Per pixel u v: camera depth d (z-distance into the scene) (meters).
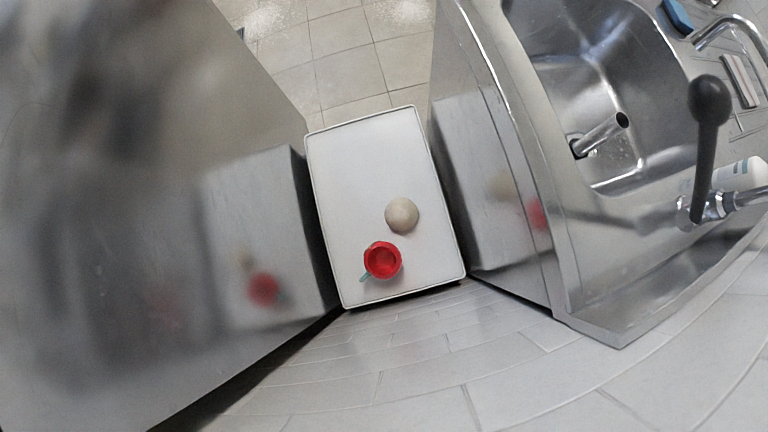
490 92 0.385
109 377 0.119
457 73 0.495
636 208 0.341
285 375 0.408
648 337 0.207
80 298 0.119
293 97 1.297
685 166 0.405
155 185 0.265
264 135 0.670
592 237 0.335
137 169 0.234
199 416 0.246
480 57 0.371
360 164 0.929
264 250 0.539
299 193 0.854
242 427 0.228
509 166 0.400
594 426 0.134
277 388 0.352
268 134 0.699
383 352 0.451
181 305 0.265
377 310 0.882
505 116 0.361
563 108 0.625
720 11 0.438
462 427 0.192
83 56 0.124
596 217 0.338
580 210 0.339
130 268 0.198
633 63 0.522
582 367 0.218
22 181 0.063
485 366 0.300
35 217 0.079
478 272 0.836
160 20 0.260
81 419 0.062
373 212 0.908
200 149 0.383
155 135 0.272
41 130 0.084
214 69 0.445
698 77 0.113
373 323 0.702
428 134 1.053
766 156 0.367
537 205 0.345
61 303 0.094
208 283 0.334
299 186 0.870
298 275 0.677
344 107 1.289
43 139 0.088
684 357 0.146
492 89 0.374
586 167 0.606
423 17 1.372
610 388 0.167
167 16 0.277
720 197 0.253
